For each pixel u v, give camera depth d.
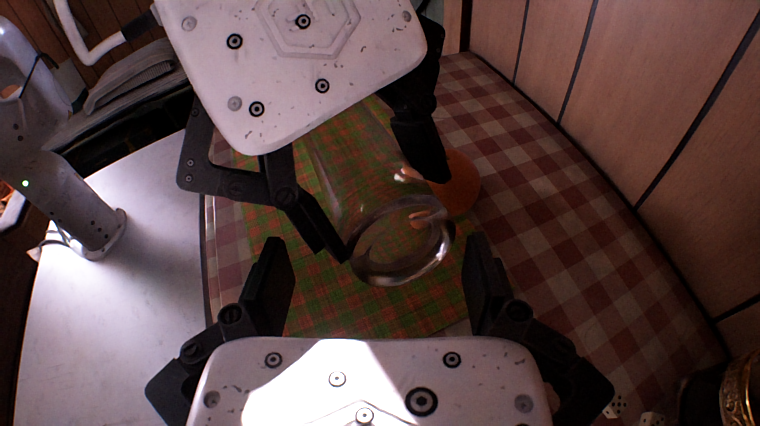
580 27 0.272
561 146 0.350
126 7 1.223
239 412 0.069
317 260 0.289
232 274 0.289
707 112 0.173
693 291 0.228
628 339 0.216
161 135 1.382
